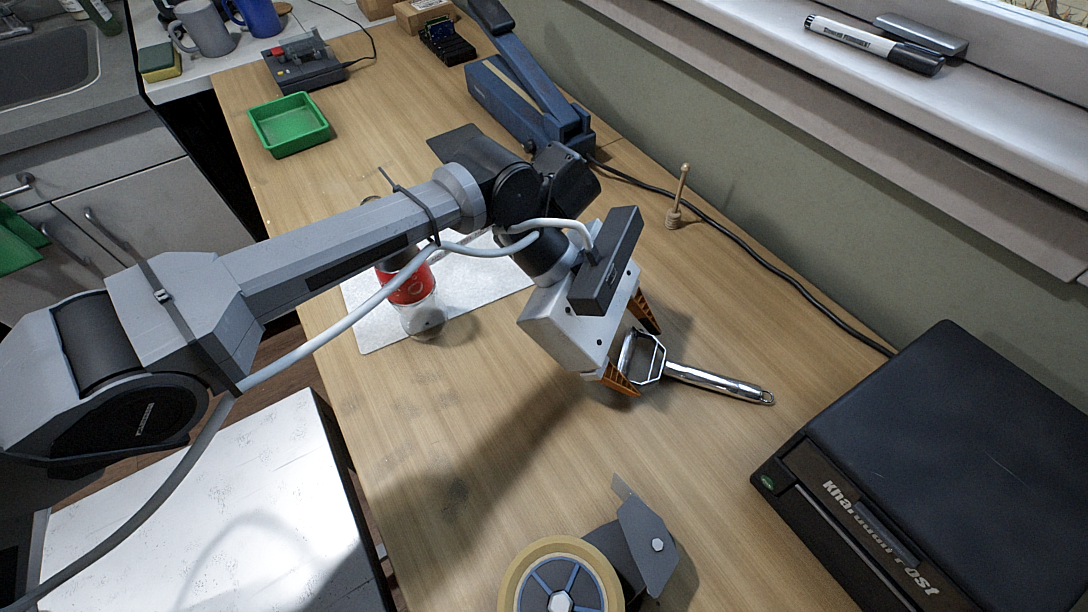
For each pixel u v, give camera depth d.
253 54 1.087
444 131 0.869
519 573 0.390
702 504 0.466
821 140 0.522
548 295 0.451
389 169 0.808
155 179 1.141
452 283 0.646
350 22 1.168
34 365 0.231
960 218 0.439
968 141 0.378
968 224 0.436
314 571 0.467
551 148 0.426
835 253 0.591
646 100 0.766
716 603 0.416
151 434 0.253
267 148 0.812
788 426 0.509
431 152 0.832
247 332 0.274
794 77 0.515
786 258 0.664
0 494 0.225
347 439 0.522
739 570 0.431
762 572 0.429
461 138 0.853
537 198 0.396
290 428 0.558
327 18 1.187
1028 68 0.394
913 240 0.501
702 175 0.734
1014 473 0.334
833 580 0.423
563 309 0.439
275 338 1.697
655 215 0.712
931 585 0.324
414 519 0.469
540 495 0.477
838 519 0.380
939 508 0.323
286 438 0.551
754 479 0.462
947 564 0.305
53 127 0.962
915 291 0.525
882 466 0.341
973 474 0.335
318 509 0.502
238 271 0.273
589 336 0.456
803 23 0.490
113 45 1.147
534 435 0.515
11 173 0.991
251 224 1.443
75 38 1.223
